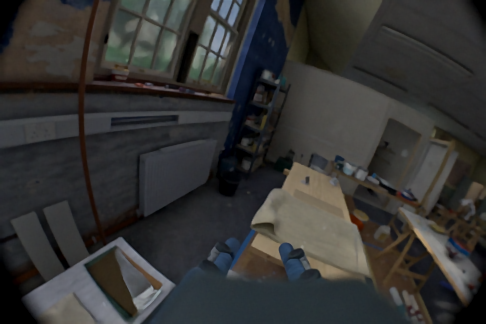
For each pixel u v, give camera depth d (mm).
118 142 939
